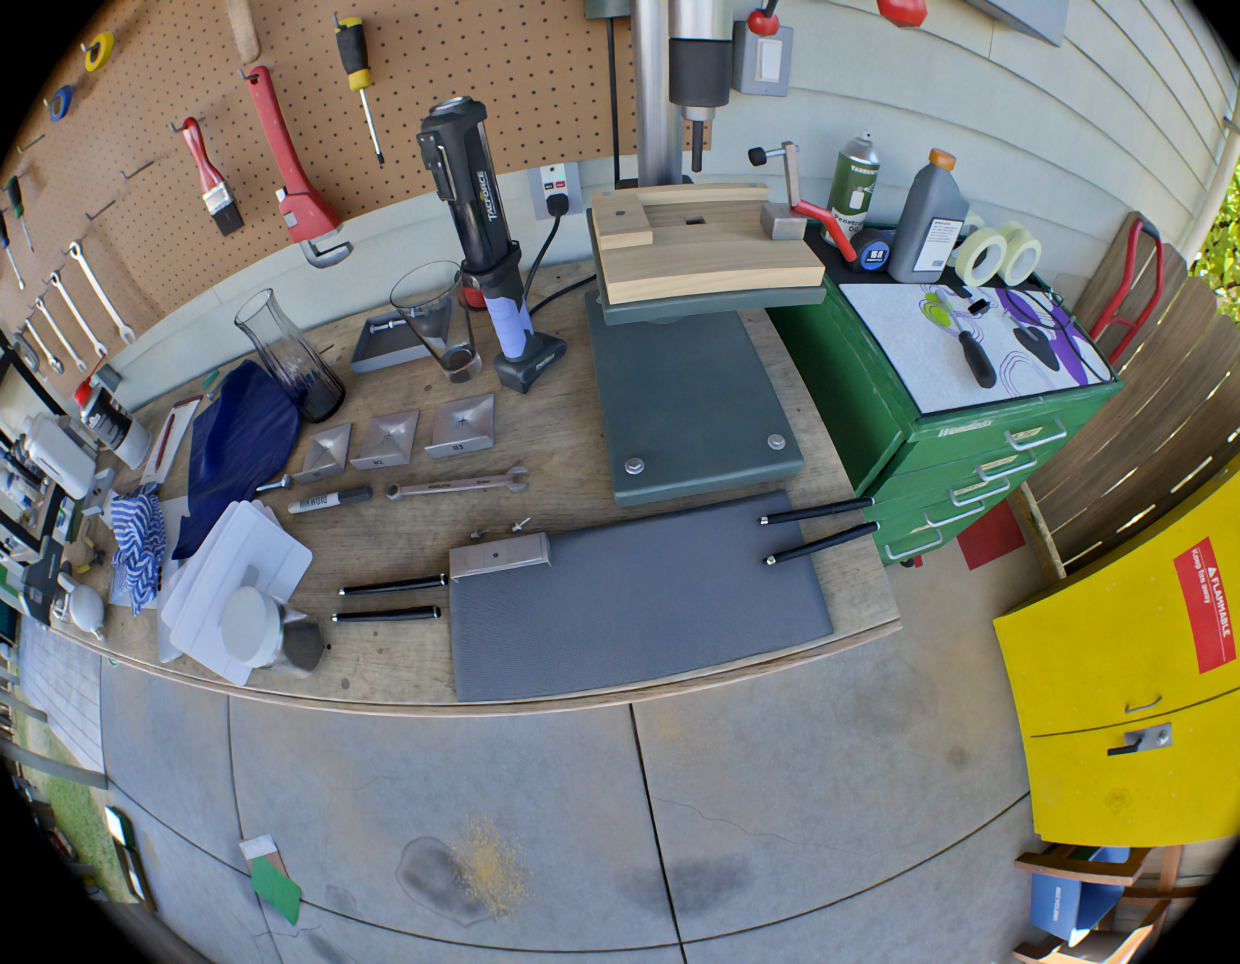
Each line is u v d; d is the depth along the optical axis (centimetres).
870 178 50.4
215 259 43.5
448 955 57.9
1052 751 67.5
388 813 86.6
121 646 29.7
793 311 68.2
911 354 48.4
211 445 48.6
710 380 49.3
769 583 38.9
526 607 38.5
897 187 65.1
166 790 62.7
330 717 102.0
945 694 102.0
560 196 55.1
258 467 48.2
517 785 96.0
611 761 100.7
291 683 33.0
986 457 55.7
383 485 46.6
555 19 33.4
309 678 33.7
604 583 39.6
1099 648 60.2
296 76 27.9
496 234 37.0
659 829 89.0
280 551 37.9
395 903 67.3
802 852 81.3
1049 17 19.0
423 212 57.0
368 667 35.1
